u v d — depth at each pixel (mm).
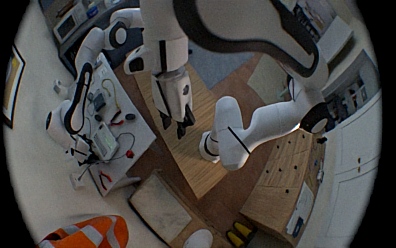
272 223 645
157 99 284
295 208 557
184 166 709
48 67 404
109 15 971
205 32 93
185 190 1267
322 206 448
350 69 506
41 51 279
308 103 231
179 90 233
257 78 1954
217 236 753
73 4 524
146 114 1497
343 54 666
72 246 76
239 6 71
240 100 1741
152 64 191
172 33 166
